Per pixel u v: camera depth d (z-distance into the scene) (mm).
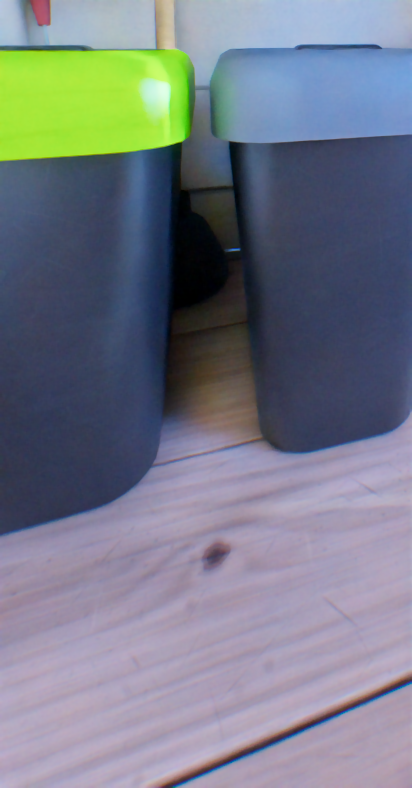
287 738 191
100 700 202
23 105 233
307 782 180
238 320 483
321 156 292
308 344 309
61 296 259
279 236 294
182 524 277
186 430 345
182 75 283
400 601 238
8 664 214
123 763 185
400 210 313
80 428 273
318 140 290
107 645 221
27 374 260
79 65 244
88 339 267
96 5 581
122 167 261
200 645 221
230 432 343
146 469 305
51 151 238
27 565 255
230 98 274
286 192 290
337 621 230
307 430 319
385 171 306
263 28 643
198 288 515
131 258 272
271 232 294
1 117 230
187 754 187
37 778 181
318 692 205
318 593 242
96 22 582
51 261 255
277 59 275
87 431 275
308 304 305
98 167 256
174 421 353
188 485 301
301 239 297
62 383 266
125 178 263
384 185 307
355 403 326
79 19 576
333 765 184
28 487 269
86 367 269
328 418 322
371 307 318
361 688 206
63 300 260
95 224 260
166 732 193
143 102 254
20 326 255
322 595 241
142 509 286
